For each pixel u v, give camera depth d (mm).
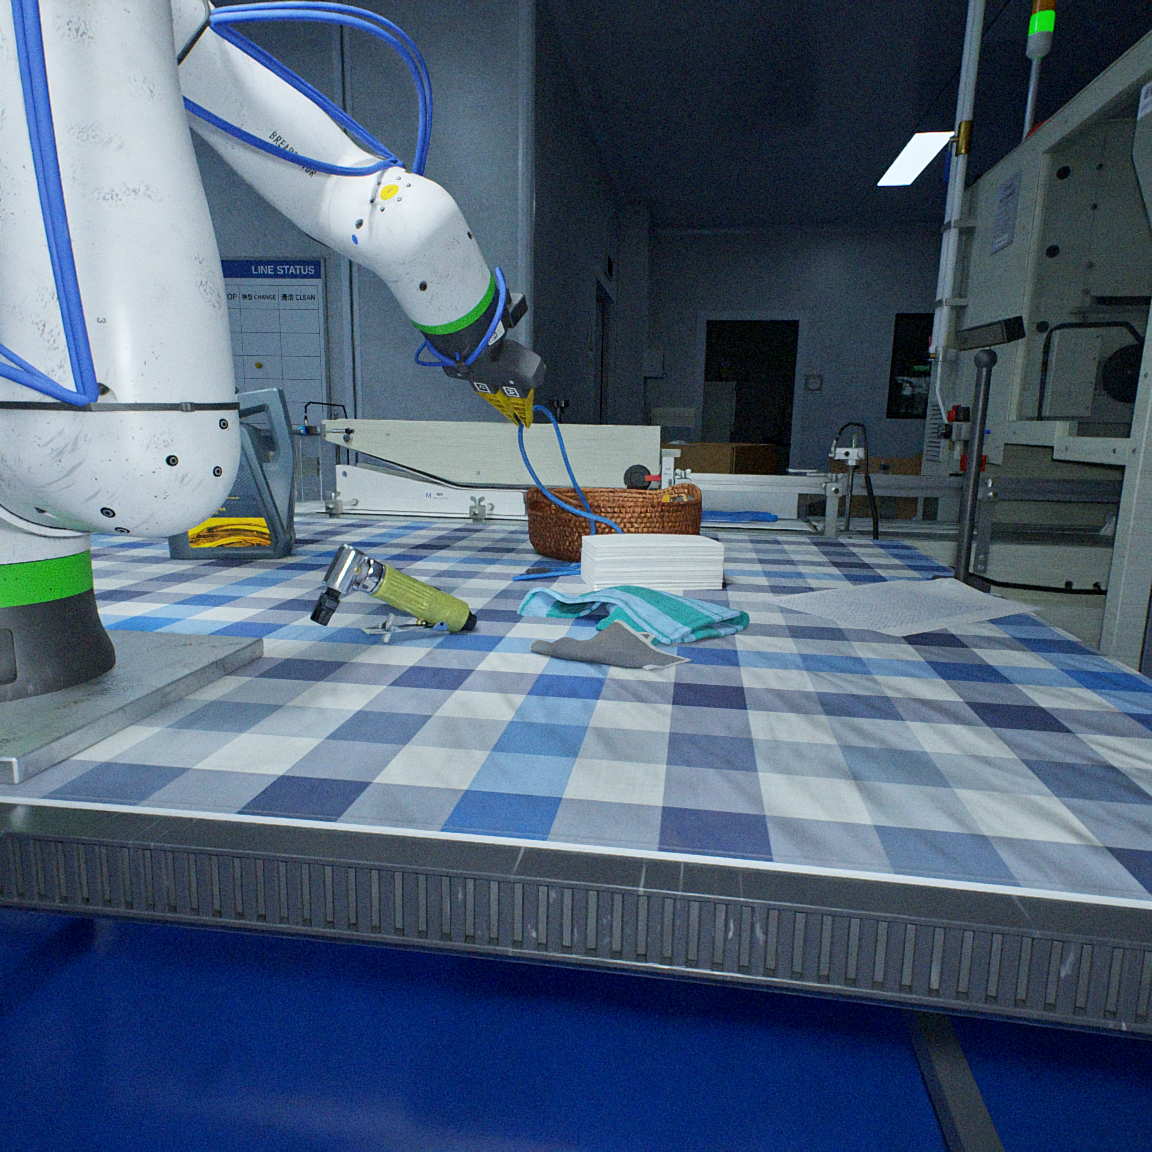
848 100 4890
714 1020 1527
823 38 4127
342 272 3838
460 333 895
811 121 5226
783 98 4870
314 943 1724
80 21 439
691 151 5823
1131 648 1400
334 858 422
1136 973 374
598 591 968
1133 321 1854
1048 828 465
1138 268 1835
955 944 384
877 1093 1375
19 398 469
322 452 4008
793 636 872
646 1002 1569
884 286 7899
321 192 829
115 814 465
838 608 1006
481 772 520
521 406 1059
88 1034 1473
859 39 4134
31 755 500
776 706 654
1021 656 816
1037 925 380
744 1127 1302
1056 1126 1326
